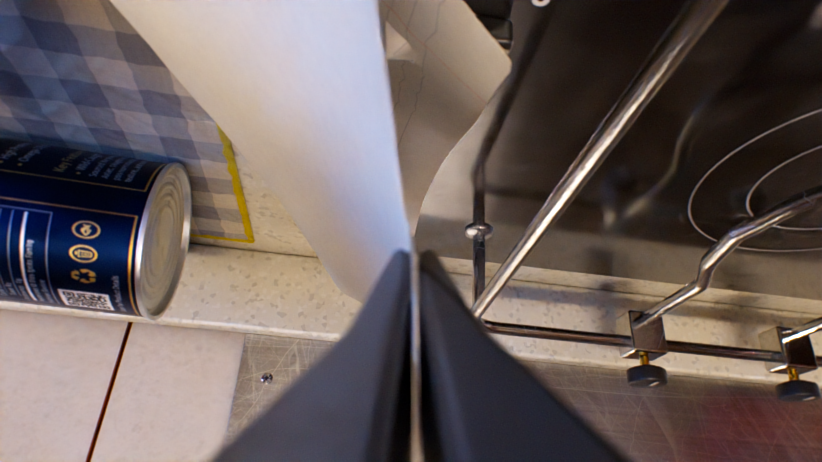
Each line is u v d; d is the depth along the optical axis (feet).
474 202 1.045
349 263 0.617
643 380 1.125
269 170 0.644
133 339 1.251
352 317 1.293
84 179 0.860
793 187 0.941
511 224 1.112
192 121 0.905
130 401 1.192
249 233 1.254
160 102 0.867
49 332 1.232
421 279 0.257
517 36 0.688
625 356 1.187
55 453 1.129
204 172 1.039
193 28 0.499
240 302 1.271
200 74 0.555
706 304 1.444
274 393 1.228
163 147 0.975
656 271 1.266
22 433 1.136
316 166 0.527
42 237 0.826
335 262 0.682
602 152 0.589
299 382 0.176
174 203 1.015
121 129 0.935
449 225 1.131
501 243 1.188
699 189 0.962
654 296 1.435
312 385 0.174
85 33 0.748
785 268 1.214
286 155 0.567
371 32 0.284
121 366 1.222
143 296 0.923
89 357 1.221
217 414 1.205
